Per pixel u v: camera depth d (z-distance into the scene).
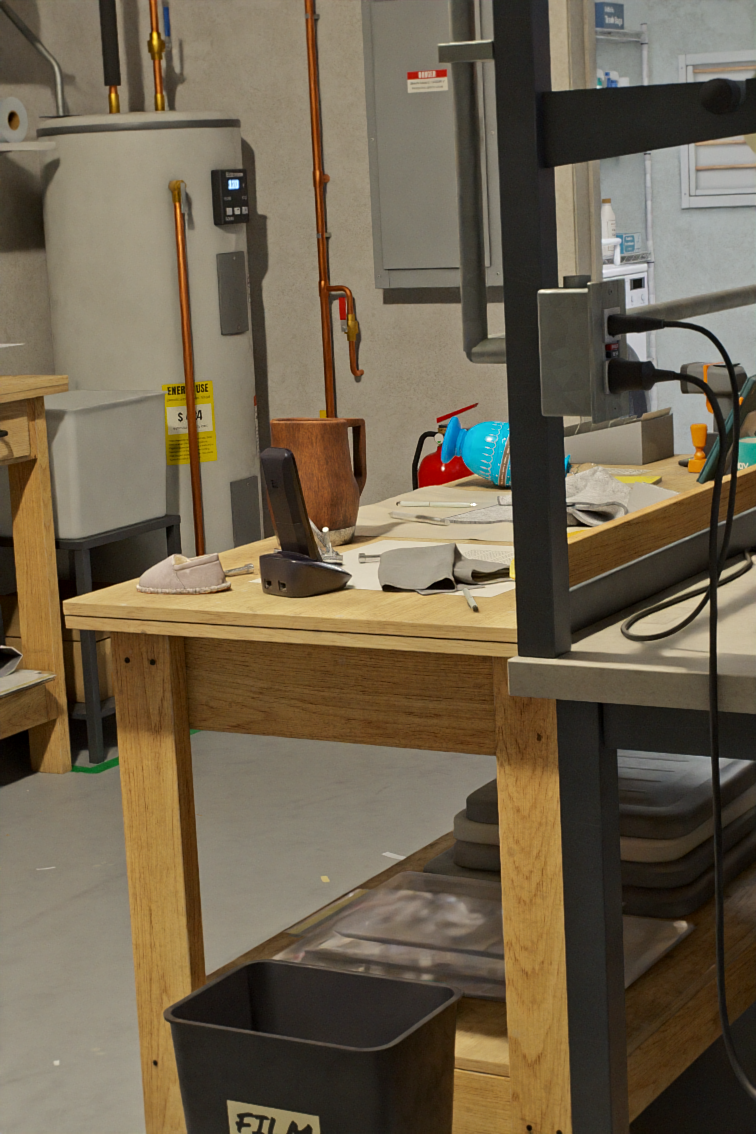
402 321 5.896
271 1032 2.792
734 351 8.640
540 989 2.711
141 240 5.608
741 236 8.548
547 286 1.907
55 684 5.186
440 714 2.755
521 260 1.901
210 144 5.651
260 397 6.144
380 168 5.742
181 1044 2.612
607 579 2.113
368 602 2.791
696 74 8.514
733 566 2.347
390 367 5.937
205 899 4.268
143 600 2.878
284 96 5.947
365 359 5.968
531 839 2.681
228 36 5.996
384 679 2.784
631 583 2.163
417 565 2.924
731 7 8.412
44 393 5.041
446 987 2.667
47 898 4.321
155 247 5.615
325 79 5.880
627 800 3.457
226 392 5.761
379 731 2.801
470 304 1.939
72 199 5.641
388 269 5.791
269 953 3.233
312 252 5.988
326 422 3.185
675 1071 2.990
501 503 3.488
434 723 2.761
